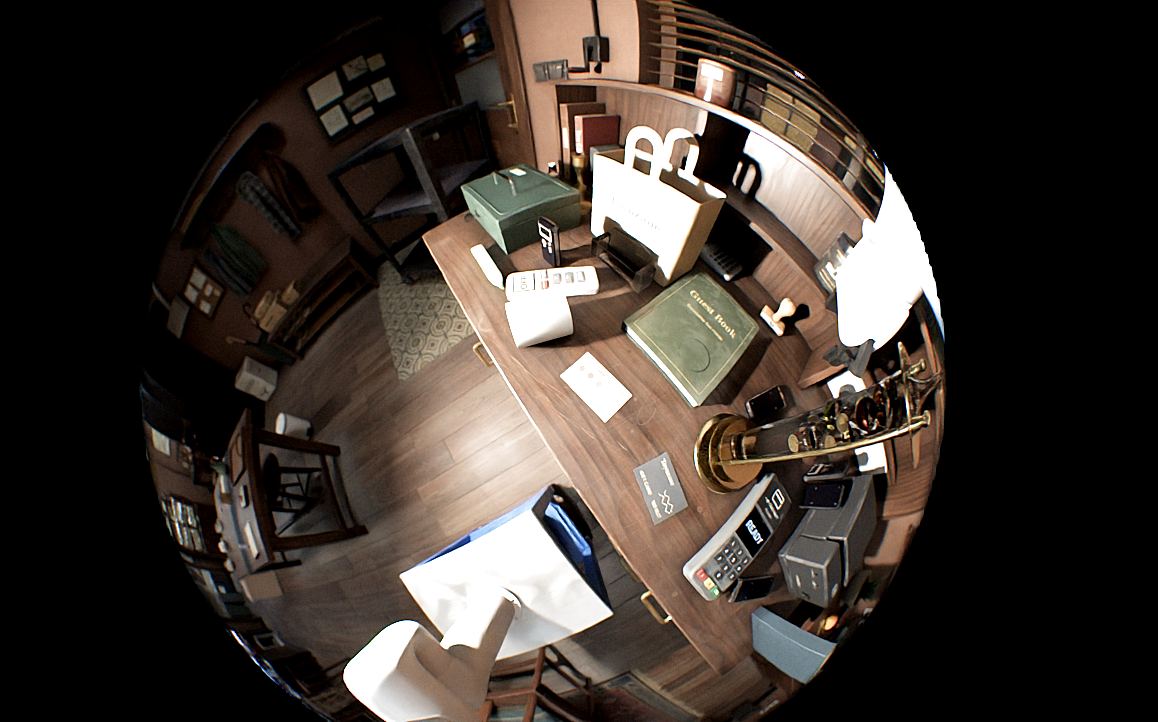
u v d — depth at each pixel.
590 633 0.715
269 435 0.643
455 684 0.107
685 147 0.287
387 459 1.124
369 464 1.121
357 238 1.383
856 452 0.177
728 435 0.240
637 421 0.302
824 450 0.088
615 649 0.651
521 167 0.437
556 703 0.307
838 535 0.095
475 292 0.406
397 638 0.120
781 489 0.208
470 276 0.422
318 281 1.161
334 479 1.103
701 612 0.186
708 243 0.383
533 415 0.320
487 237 0.462
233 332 0.868
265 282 0.948
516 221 0.370
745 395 0.292
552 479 1.024
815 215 0.148
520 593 0.374
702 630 0.170
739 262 0.382
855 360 0.092
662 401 0.307
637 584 0.796
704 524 0.241
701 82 0.101
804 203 0.155
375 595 0.822
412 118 0.817
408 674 0.071
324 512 1.023
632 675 0.540
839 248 0.112
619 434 0.300
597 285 0.361
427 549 0.940
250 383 1.137
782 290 0.312
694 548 0.231
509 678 0.601
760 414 0.265
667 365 0.301
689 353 0.303
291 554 0.878
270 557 0.290
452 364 1.273
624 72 0.204
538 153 0.714
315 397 1.337
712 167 0.248
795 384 0.281
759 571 0.188
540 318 0.298
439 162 1.276
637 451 0.289
